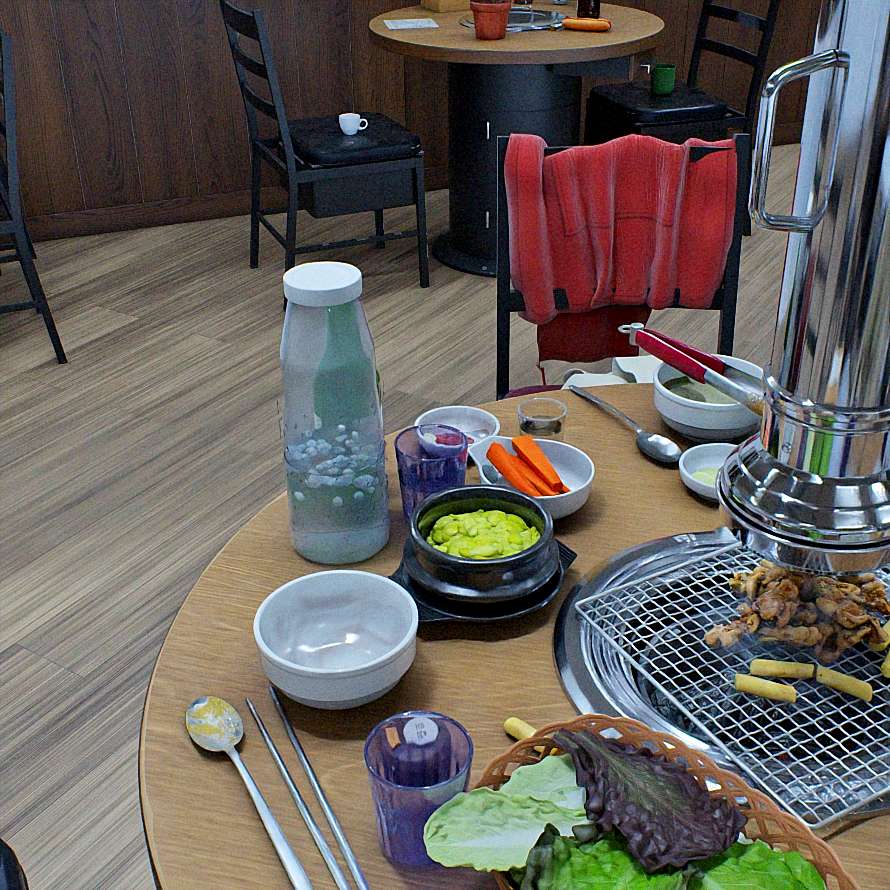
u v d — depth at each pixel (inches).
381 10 160.38
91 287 142.40
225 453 106.21
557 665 36.26
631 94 150.98
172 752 33.39
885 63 26.37
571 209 75.14
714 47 155.13
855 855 29.93
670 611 40.50
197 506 98.36
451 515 40.54
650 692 40.01
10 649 82.11
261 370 121.43
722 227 75.70
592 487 45.85
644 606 39.69
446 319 132.67
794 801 30.99
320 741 33.72
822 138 28.12
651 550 41.45
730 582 37.98
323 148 129.50
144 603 86.63
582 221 76.24
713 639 36.11
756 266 146.38
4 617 85.32
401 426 110.40
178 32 151.75
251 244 146.27
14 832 67.60
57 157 153.23
